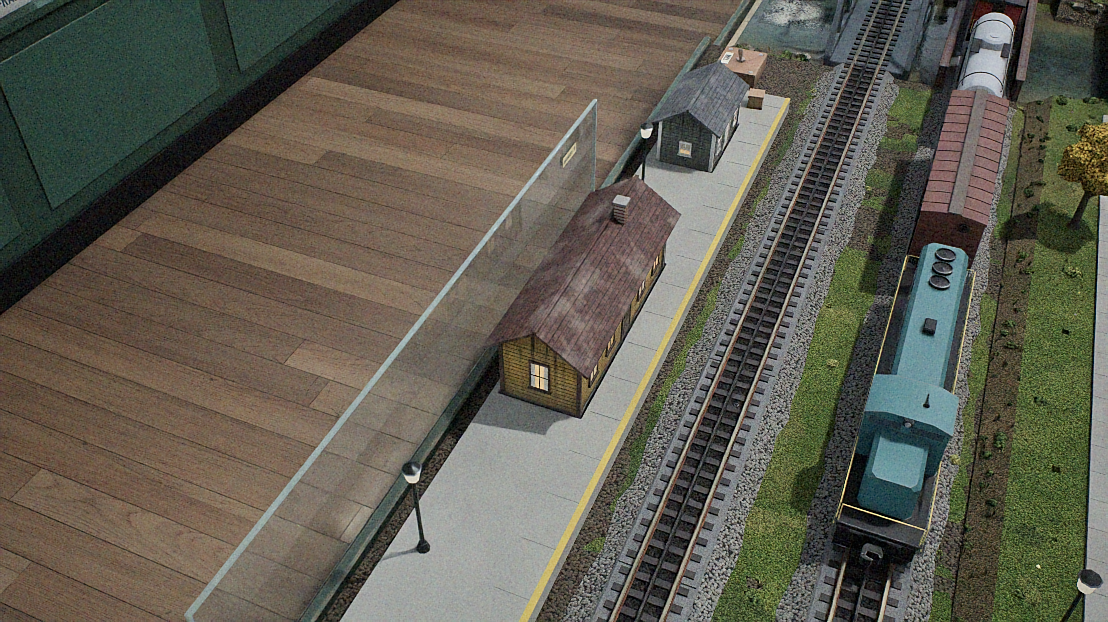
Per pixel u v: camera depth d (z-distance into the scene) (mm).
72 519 1822
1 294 2228
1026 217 1146
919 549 788
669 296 1029
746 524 839
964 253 949
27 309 2257
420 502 833
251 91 2851
